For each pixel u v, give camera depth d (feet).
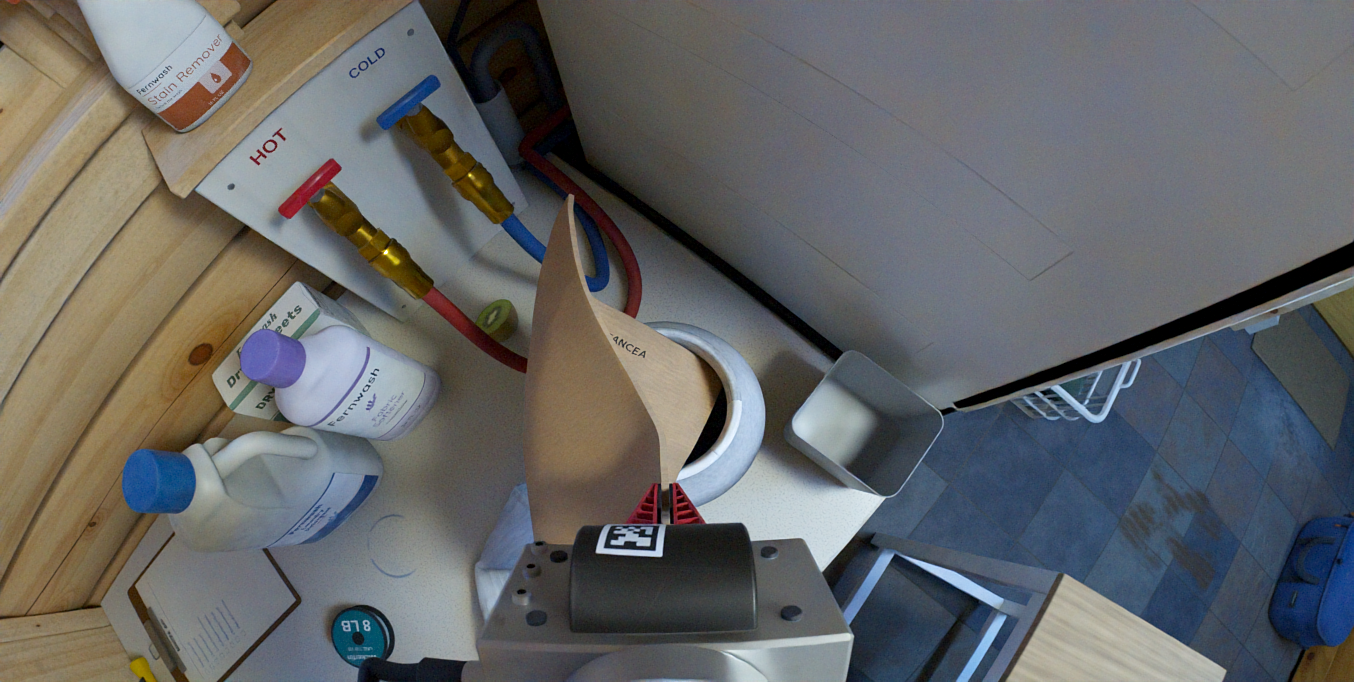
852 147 1.064
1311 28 0.277
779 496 1.866
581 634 0.417
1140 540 4.342
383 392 1.619
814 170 1.236
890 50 0.784
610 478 1.078
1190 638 3.972
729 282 2.096
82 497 1.471
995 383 1.377
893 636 4.281
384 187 1.503
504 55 1.946
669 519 0.910
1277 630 3.771
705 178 1.662
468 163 1.394
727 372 1.424
